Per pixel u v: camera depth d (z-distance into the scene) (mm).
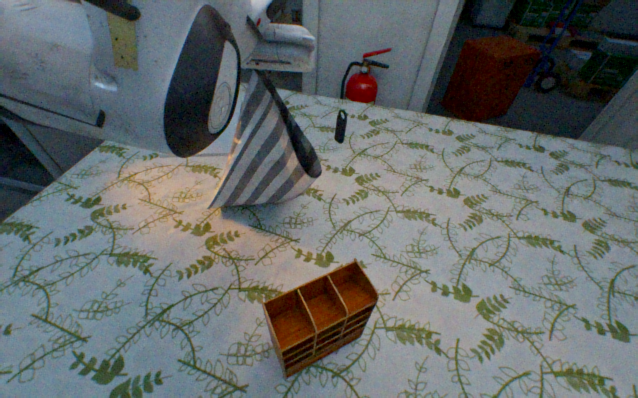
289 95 1114
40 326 519
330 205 747
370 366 502
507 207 774
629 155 961
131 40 170
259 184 630
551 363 520
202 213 709
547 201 797
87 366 481
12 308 537
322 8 1193
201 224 686
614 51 2650
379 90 1387
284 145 505
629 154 965
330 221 712
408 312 570
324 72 1385
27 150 1641
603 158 943
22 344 498
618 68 2685
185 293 573
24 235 642
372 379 489
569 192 826
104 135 214
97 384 465
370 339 532
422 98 1355
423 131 995
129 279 586
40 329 516
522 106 2756
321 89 1450
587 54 3044
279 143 528
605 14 4123
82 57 182
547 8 3782
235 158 567
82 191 737
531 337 549
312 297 447
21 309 537
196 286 583
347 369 498
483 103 2389
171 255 627
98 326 524
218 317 545
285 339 377
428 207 760
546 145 976
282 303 409
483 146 954
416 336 540
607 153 963
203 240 657
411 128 1004
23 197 1714
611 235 727
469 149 939
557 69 3228
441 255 662
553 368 515
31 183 1605
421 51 1224
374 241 679
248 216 710
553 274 643
